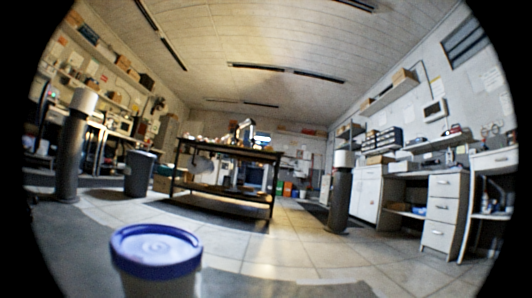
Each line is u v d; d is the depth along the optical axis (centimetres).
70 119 61.9
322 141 539.4
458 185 67.2
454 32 69.7
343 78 273.5
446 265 54.2
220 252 85.5
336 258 93.4
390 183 168.5
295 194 483.2
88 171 176.2
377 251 101.9
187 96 447.6
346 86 296.4
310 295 54.3
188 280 34.6
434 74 120.1
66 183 60.2
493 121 47.6
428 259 71.4
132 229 39.4
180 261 31.7
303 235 140.8
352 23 151.5
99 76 168.4
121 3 106.0
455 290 26.9
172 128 403.8
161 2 130.9
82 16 71.7
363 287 57.2
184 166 466.0
